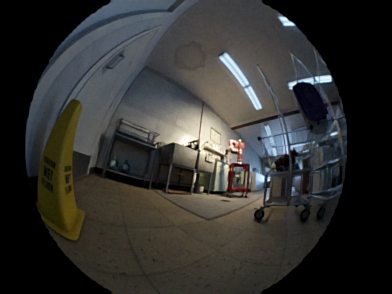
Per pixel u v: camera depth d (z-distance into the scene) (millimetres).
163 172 2229
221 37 1217
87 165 846
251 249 216
